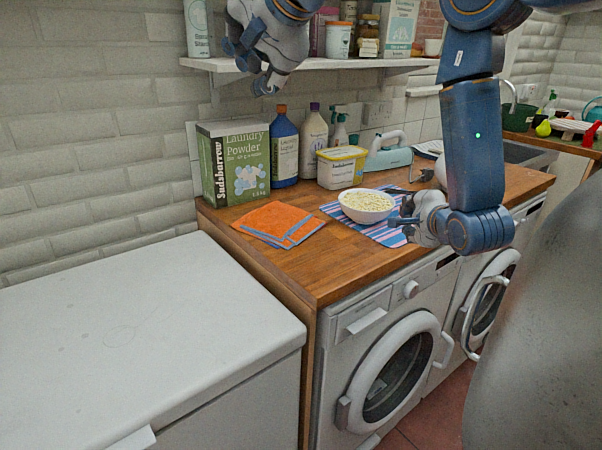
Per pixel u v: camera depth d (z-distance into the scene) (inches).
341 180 48.22
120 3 32.52
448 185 20.52
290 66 16.57
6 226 33.80
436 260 40.33
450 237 20.84
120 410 22.11
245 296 32.07
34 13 29.28
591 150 71.30
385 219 40.89
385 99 59.87
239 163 41.40
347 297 32.40
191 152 42.26
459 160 18.99
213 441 27.35
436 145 67.11
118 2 32.40
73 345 26.50
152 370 24.80
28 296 31.10
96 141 35.82
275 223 37.18
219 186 41.07
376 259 33.79
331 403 38.28
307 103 50.28
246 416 28.80
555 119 83.90
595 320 6.75
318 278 30.88
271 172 46.91
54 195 35.28
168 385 23.79
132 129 37.37
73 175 35.73
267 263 33.75
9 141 31.53
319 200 45.35
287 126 45.46
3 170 31.99
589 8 15.17
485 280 11.96
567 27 92.70
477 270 51.10
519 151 78.52
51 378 23.95
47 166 33.97
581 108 95.09
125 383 23.81
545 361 7.72
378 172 55.09
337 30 40.56
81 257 39.27
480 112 18.08
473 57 17.25
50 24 30.09
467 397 11.44
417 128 68.84
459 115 18.26
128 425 21.43
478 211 19.62
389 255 34.48
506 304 9.30
